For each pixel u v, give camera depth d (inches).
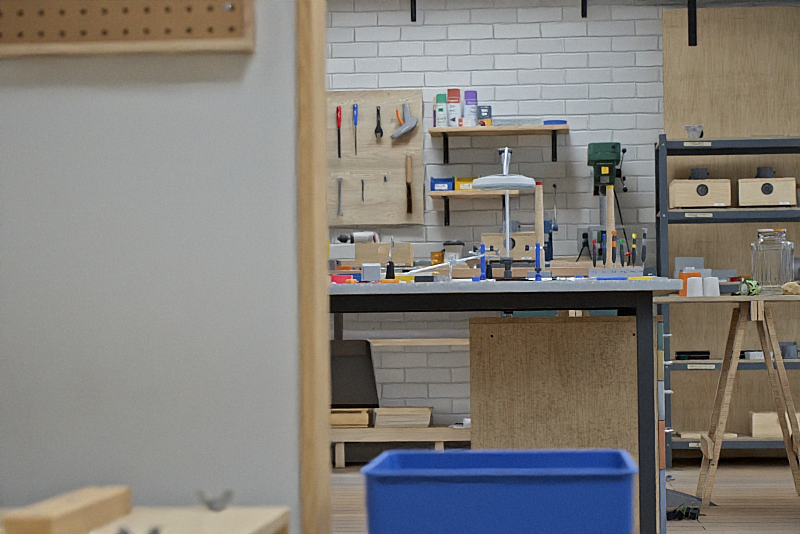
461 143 355.34
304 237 86.99
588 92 353.73
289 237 87.28
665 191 332.02
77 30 87.52
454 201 355.10
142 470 87.49
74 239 88.10
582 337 196.87
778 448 346.02
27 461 87.94
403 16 357.01
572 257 351.09
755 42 348.75
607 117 353.29
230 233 87.51
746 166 348.15
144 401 87.58
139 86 88.08
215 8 87.03
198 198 87.69
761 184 333.23
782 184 332.74
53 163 88.30
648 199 352.18
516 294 183.62
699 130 336.31
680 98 349.53
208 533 72.54
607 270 201.18
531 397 197.10
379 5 357.45
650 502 181.74
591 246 350.77
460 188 346.48
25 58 88.57
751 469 324.70
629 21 353.54
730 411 346.94
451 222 355.01
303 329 86.85
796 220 345.19
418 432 339.28
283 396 87.07
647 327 182.30
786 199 332.57
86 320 87.93
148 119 88.00
